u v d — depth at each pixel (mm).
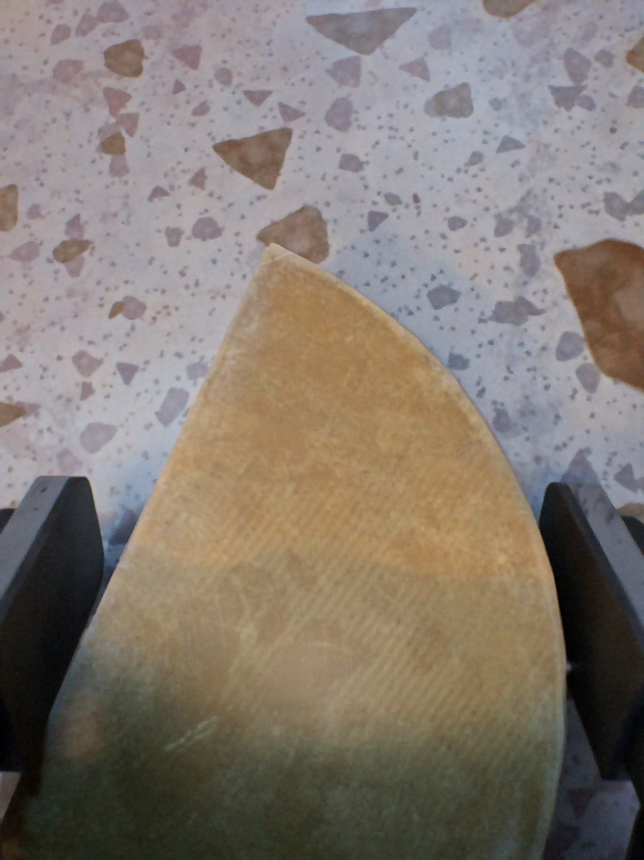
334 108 142
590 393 127
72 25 150
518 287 132
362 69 144
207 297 136
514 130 139
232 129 143
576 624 96
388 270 134
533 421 127
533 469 125
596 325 130
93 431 132
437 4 145
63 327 137
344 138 141
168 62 147
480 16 144
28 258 140
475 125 139
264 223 138
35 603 89
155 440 131
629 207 134
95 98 147
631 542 93
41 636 91
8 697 81
